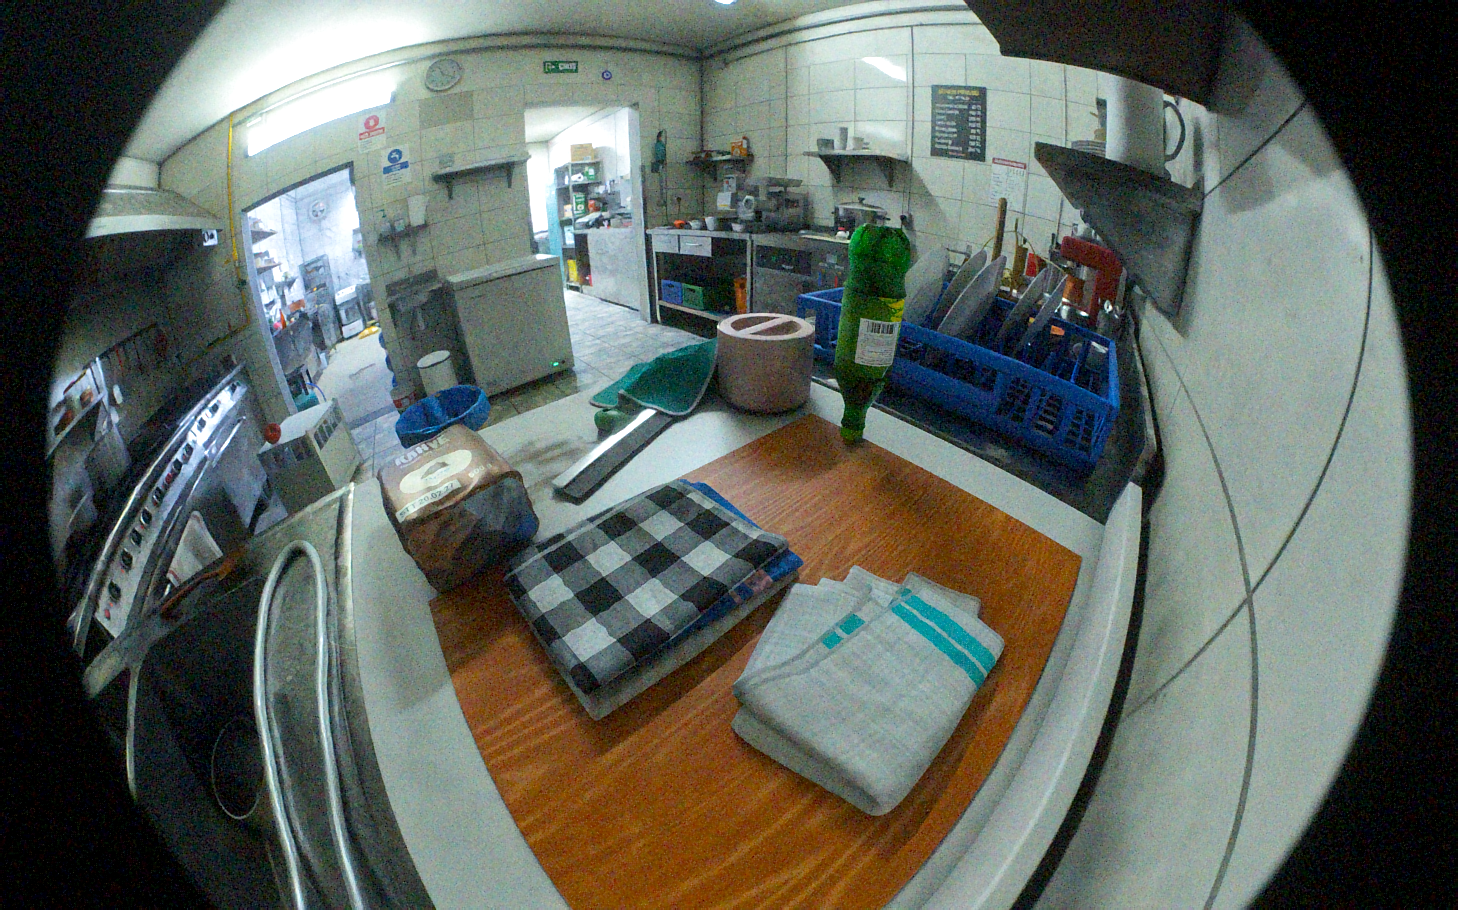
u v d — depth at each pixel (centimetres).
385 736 17.4
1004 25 22.6
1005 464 42.5
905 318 58.9
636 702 22.2
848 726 18.8
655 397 51.5
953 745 18.7
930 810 15.7
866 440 45.9
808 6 168.7
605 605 26.0
